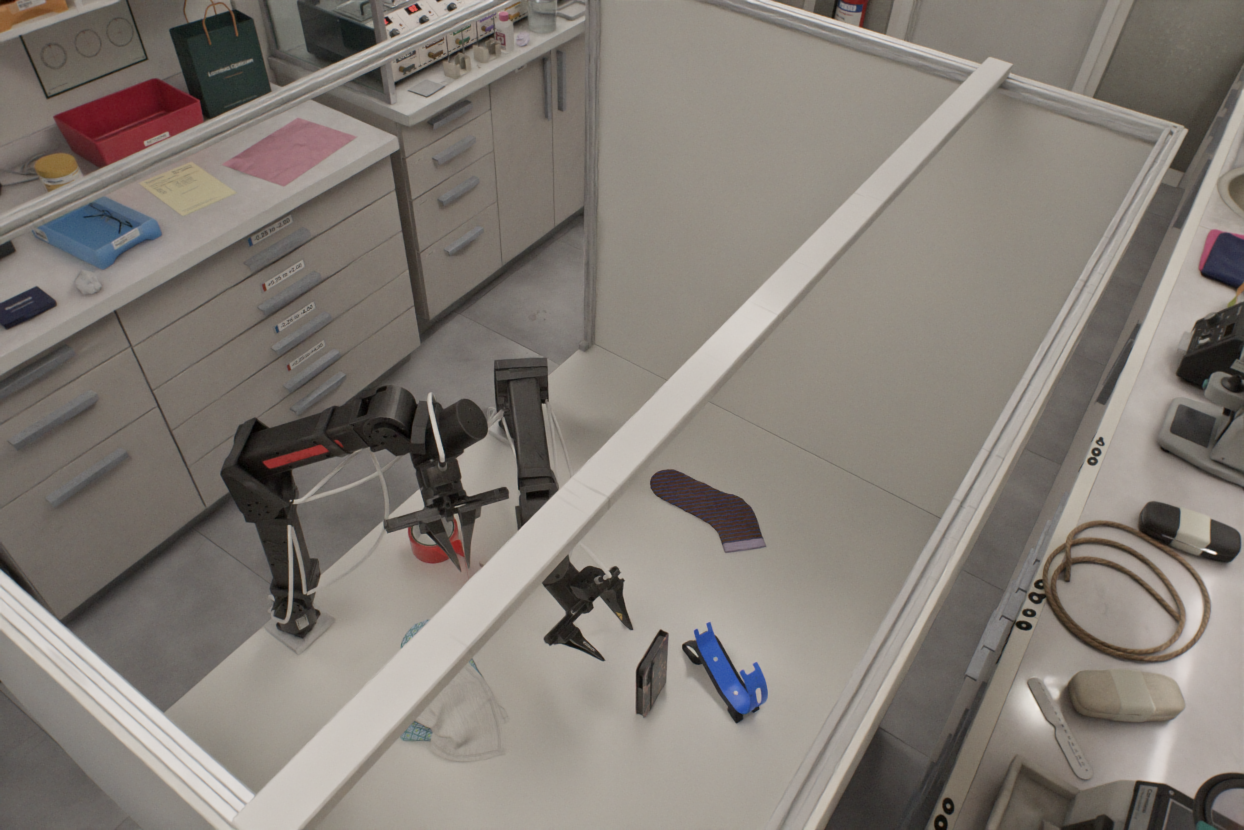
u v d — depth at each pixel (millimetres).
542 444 1481
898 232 1524
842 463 1917
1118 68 4168
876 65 1380
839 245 940
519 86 3097
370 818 1386
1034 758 1357
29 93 2333
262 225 2299
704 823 1404
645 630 1634
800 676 1585
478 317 3419
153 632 2449
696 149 1666
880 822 2186
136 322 2160
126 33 2470
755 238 1706
